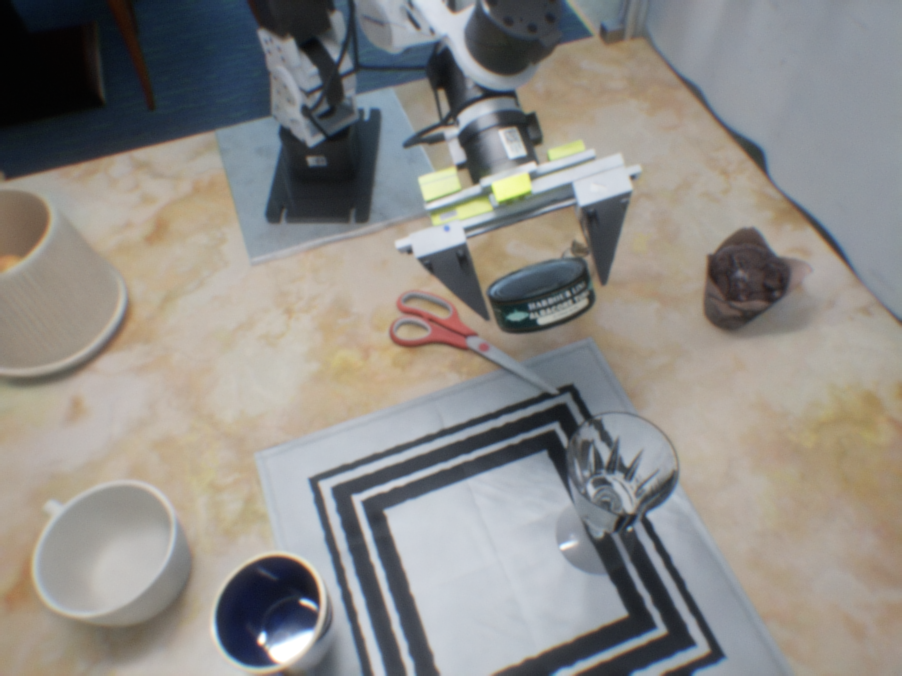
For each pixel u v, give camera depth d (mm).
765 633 617
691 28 1004
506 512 684
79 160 2365
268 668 534
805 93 837
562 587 643
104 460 728
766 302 739
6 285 681
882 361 770
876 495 686
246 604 605
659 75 1062
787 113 888
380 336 806
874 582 640
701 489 693
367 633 625
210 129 2439
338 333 810
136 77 2614
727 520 675
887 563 649
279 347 802
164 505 612
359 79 2576
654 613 629
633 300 826
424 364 783
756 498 687
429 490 699
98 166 980
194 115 2483
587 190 563
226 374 783
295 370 783
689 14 997
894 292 793
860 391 750
